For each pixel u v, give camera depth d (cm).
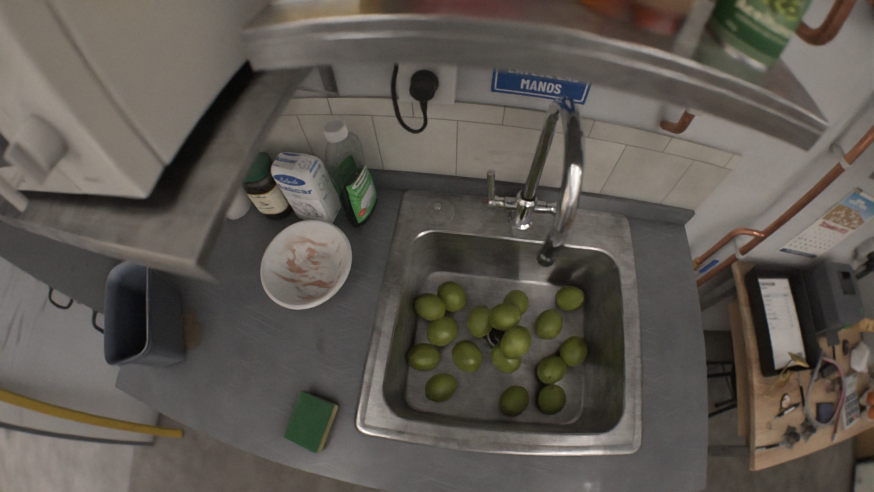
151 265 20.8
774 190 53.8
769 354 62.5
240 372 54.4
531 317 77.2
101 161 14.7
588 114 50.6
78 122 11.6
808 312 66.3
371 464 47.9
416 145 62.3
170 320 53.7
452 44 17.5
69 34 9.0
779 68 17.0
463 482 46.5
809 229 60.7
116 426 84.5
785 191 52.9
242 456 118.2
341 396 53.3
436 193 72.6
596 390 63.1
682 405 50.5
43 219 20.1
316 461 47.6
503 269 78.3
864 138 29.5
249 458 118.1
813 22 23.0
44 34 7.3
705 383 52.0
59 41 8.5
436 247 73.6
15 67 6.9
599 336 67.4
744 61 16.3
